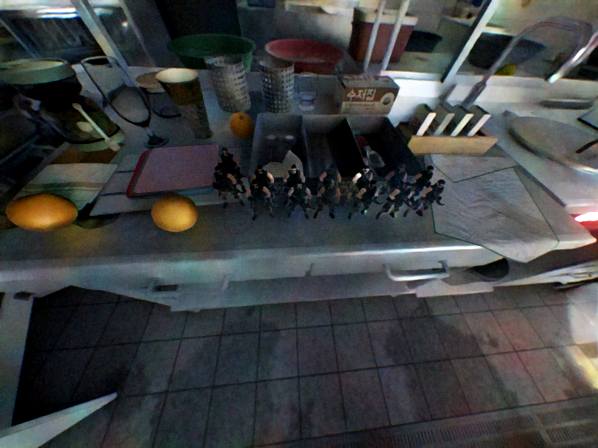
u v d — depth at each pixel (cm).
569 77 103.7
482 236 37.6
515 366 94.1
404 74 72.9
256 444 73.7
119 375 83.0
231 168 34.2
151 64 175.2
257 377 85.6
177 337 92.5
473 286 103.1
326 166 47.1
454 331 101.7
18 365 79.4
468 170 50.1
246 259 32.0
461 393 86.6
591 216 56.3
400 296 110.9
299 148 51.0
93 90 86.7
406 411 82.0
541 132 60.7
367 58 86.1
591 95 86.2
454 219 39.8
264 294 88.4
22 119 126.0
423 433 78.4
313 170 45.9
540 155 56.9
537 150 56.6
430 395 85.6
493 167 51.5
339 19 194.1
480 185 46.9
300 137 54.2
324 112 65.0
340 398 83.1
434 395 85.7
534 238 38.1
